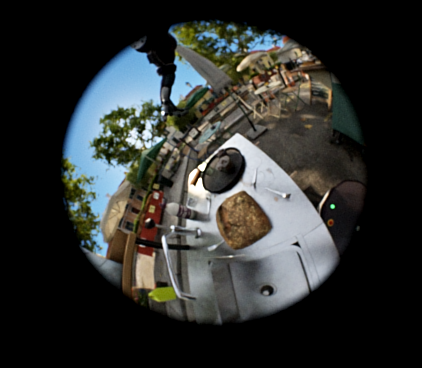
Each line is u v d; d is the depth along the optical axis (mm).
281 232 141
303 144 763
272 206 197
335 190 230
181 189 1555
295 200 157
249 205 190
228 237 172
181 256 716
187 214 376
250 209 180
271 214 187
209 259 212
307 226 102
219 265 211
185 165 2238
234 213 185
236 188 327
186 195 1562
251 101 2334
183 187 1626
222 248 217
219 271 190
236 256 172
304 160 697
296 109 1019
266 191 234
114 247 87
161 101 180
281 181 212
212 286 127
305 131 778
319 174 500
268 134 1347
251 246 169
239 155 412
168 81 131
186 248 291
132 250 80
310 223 100
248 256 153
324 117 507
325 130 500
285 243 117
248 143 416
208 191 402
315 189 491
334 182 331
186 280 473
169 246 246
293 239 109
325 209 253
